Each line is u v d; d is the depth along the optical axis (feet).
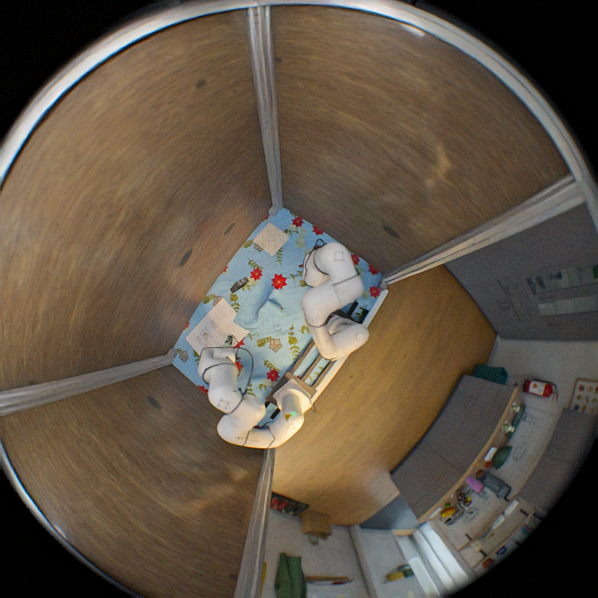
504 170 0.441
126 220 0.936
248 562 0.438
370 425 5.193
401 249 2.063
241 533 0.783
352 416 5.231
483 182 0.654
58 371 0.710
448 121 0.496
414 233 1.672
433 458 3.741
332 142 1.287
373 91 0.621
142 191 0.908
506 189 0.525
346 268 1.473
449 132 0.561
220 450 1.798
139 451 1.020
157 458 1.105
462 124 0.440
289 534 3.589
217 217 1.938
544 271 1.755
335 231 2.760
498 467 1.785
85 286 0.843
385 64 0.372
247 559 0.473
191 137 0.910
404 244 1.944
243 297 2.919
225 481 1.364
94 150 0.390
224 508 1.004
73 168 0.340
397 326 5.473
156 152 0.778
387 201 1.563
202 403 2.469
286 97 0.980
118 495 0.470
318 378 2.753
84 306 0.895
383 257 2.505
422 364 5.360
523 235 1.944
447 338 5.429
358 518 4.678
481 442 2.561
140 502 0.559
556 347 1.814
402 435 5.129
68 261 0.618
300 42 0.391
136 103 0.377
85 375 1.065
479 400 3.634
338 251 1.469
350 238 2.664
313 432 5.188
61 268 0.580
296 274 2.950
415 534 3.937
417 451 4.572
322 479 4.990
